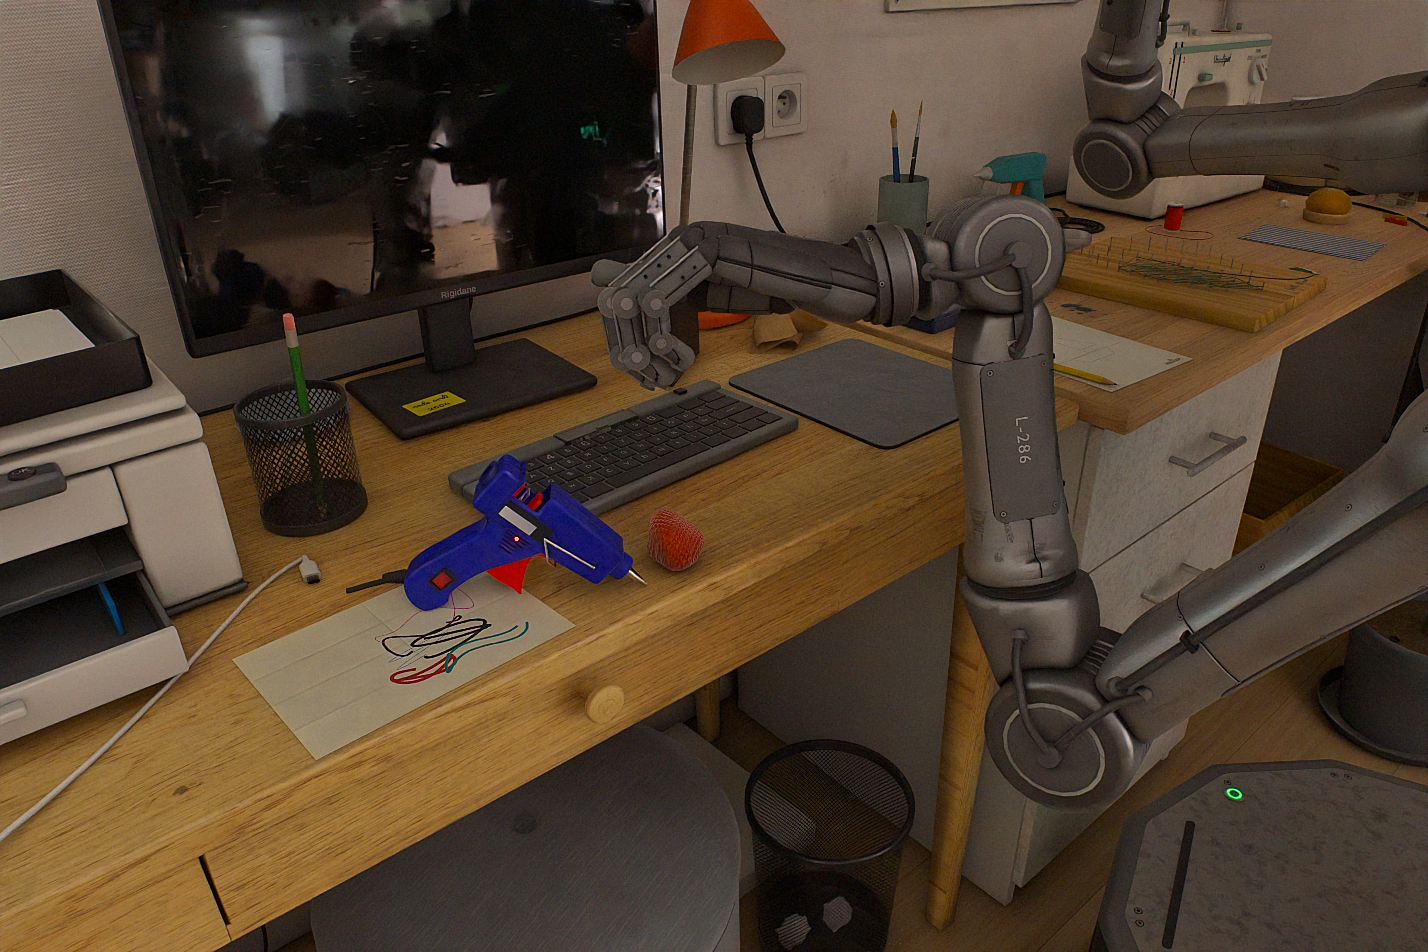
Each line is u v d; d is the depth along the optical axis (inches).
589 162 39.34
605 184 40.13
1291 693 66.23
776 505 31.08
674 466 32.40
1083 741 25.43
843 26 54.12
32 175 32.98
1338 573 20.99
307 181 33.22
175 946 22.11
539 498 25.48
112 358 24.11
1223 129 41.47
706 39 37.56
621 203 40.89
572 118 38.22
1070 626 25.78
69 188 33.82
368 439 36.13
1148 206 62.40
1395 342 77.50
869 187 59.85
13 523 22.84
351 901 35.47
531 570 28.06
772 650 61.27
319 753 21.57
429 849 37.26
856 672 55.49
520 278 39.41
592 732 28.40
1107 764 25.33
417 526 30.41
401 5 32.97
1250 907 39.47
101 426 23.56
